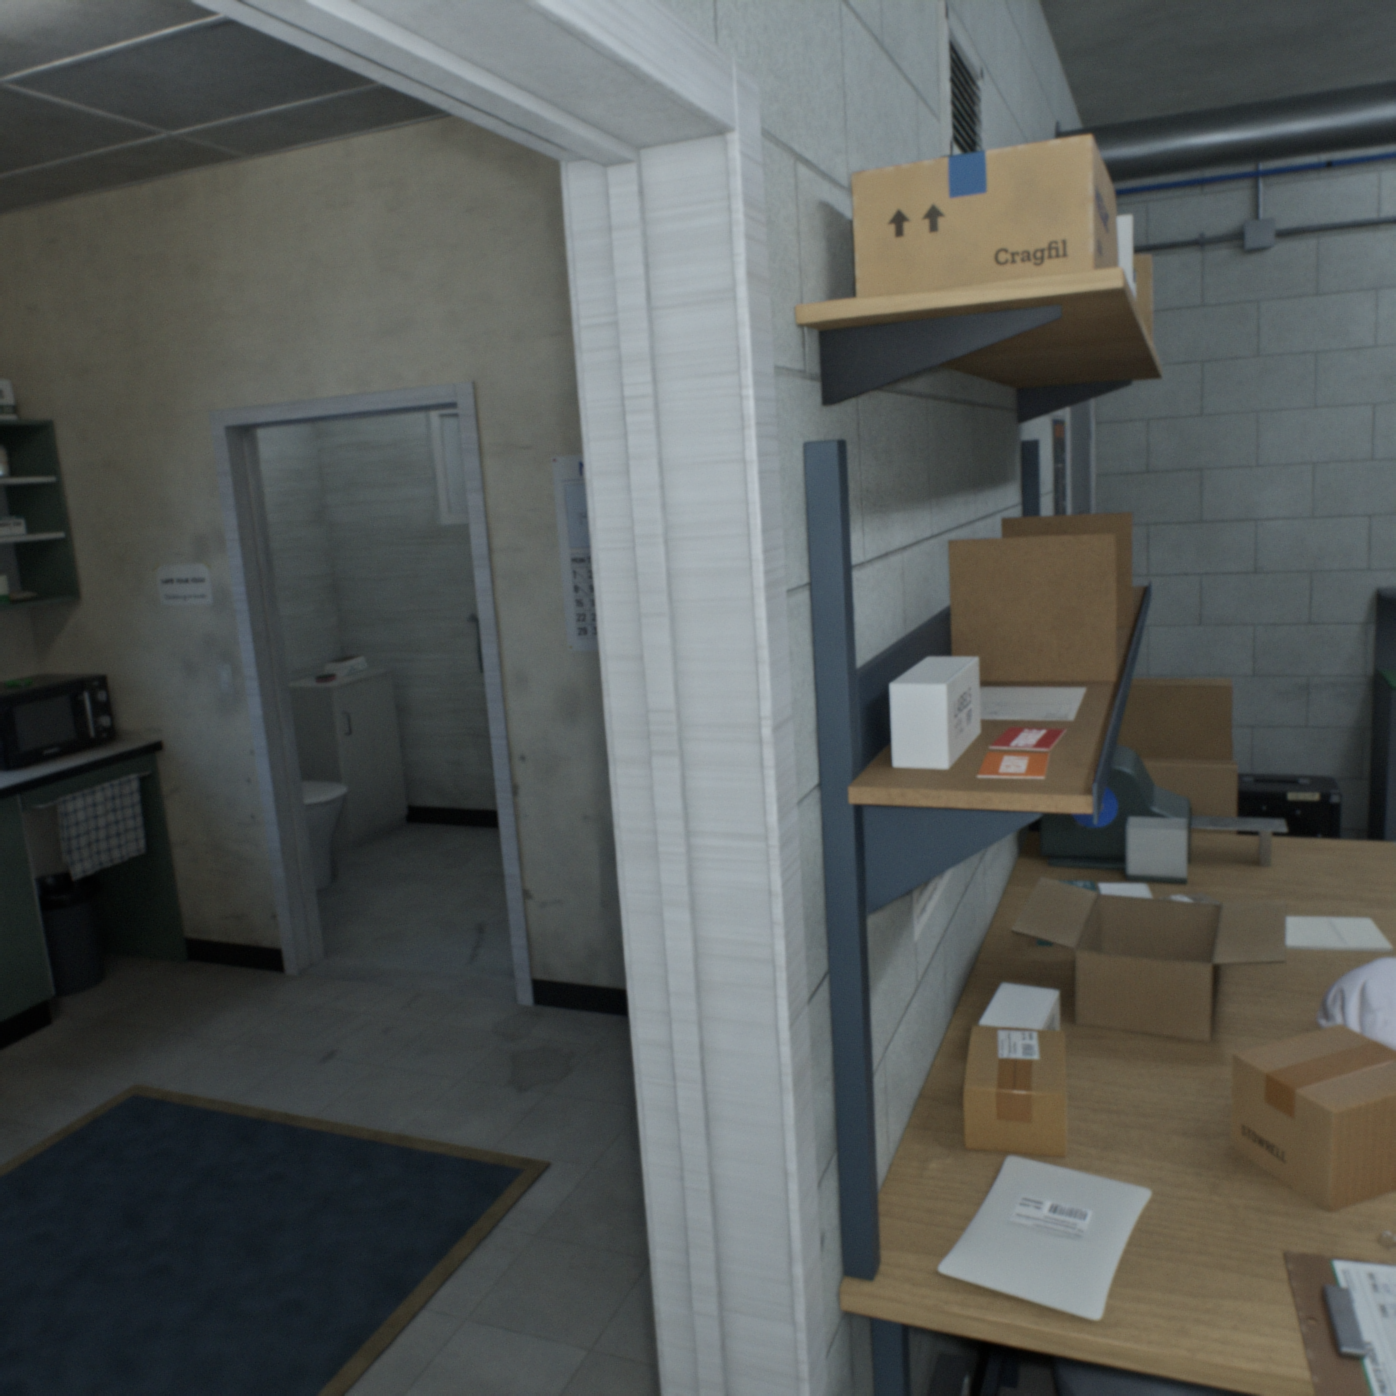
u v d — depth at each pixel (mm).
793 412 1145
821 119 1226
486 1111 3444
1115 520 2079
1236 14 3169
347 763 5999
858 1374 1410
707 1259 1187
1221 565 4728
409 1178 3123
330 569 6379
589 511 1096
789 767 1103
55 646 4688
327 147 3788
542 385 3664
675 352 1028
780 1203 1155
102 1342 2566
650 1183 1210
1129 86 3765
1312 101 3127
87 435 4411
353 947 4767
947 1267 1320
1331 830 4477
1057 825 2606
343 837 6053
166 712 4528
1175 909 2025
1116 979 1834
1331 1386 1120
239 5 651
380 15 680
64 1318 2651
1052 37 3270
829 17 1251
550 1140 3270
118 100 3252
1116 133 3316
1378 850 2555
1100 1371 1805
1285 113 3148
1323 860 2519
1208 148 3239
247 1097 3613
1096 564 1612
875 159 1436
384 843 6158
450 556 6085
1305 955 2068
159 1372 2466
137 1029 4137
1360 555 4535
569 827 3938
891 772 1239
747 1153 1159
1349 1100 1375
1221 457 4653
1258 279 4485
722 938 1123
